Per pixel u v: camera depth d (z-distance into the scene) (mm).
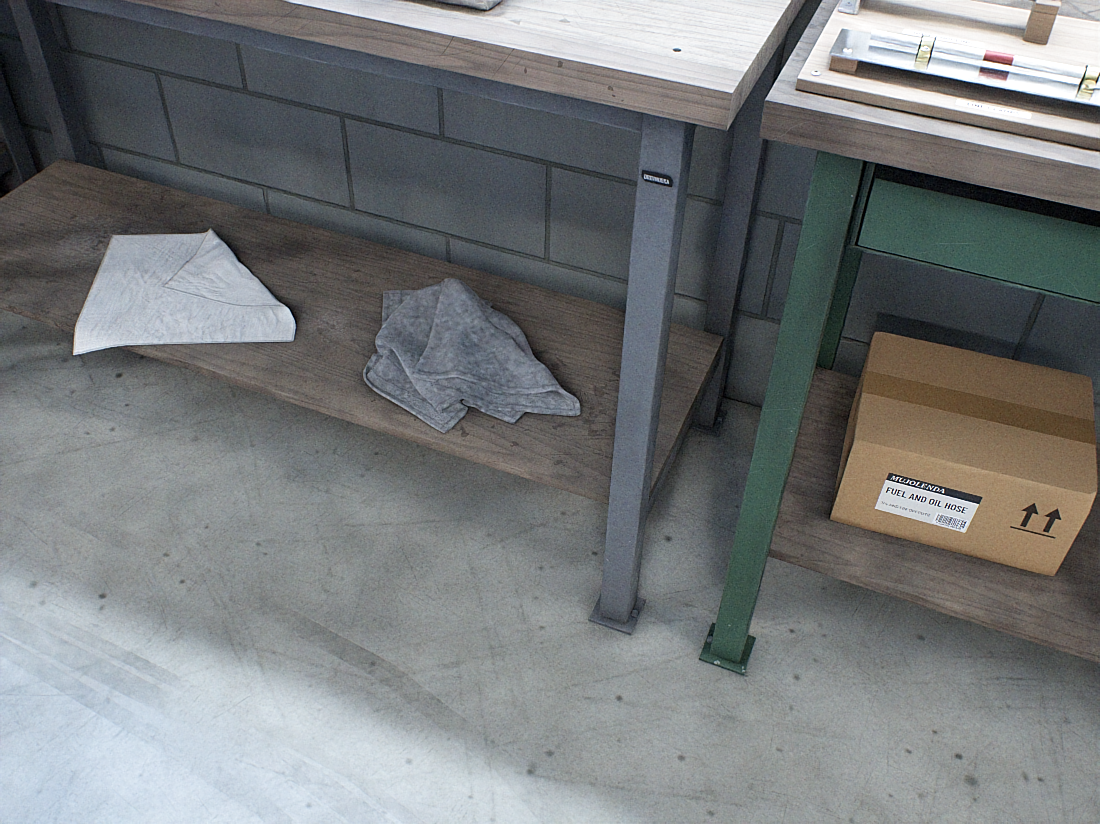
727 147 1672
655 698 1532
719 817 1404
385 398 1657
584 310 1829
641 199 1123
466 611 1635
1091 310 1608
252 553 1708
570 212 1869
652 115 1055
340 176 2025
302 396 1656
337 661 1565
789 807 1417
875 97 947
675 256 1183
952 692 1550
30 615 1612
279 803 1405
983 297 1664
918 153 933
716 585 1682
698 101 983
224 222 2000
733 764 1460
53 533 1728
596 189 1817
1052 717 1524
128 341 1741
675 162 1079
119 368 2024
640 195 1120
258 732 1479
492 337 1727
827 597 1669
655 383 1285
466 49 1043
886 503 1439
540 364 1678
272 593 1651
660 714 1513
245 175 2122
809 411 1657
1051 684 1563
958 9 1082
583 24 1064
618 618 1614
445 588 1666
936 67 948
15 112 2189
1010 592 1410
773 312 1836
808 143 967
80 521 1748
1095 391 1692
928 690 1551
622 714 1512
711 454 1892
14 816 1384
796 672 1569
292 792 1417
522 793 1423
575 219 1875
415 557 1709
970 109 926
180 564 1688
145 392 1977
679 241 1181
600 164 1783
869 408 1429
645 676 1558
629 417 1334
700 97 979
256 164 2091
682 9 1096
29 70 2171
